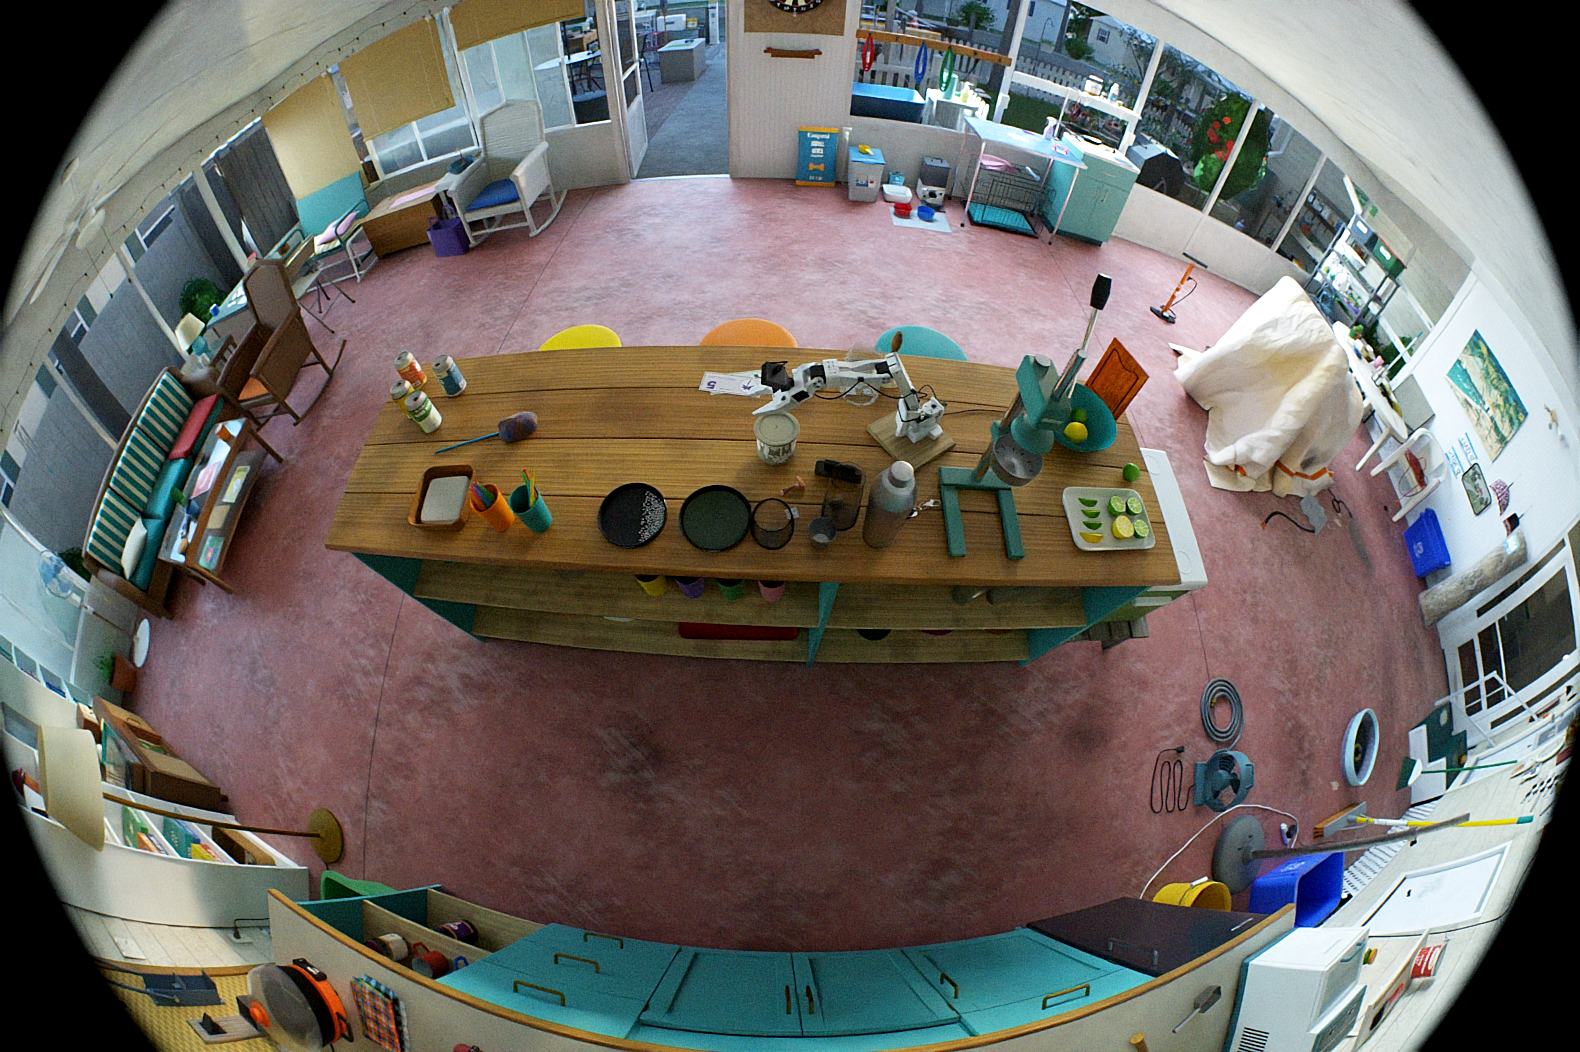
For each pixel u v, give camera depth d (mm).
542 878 1424
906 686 1824
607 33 2377
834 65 2725
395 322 2807
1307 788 1480
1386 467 2601
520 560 1020
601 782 1617
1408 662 1733
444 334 2703
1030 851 1519
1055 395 741
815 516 1088
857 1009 859
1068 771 1659
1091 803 1592
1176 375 2551
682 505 1069
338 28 1357
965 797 1628
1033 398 778
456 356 2596
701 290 2844
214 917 547
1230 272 3657
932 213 3418
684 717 1747
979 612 1421
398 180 3133
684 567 1025
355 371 2582
